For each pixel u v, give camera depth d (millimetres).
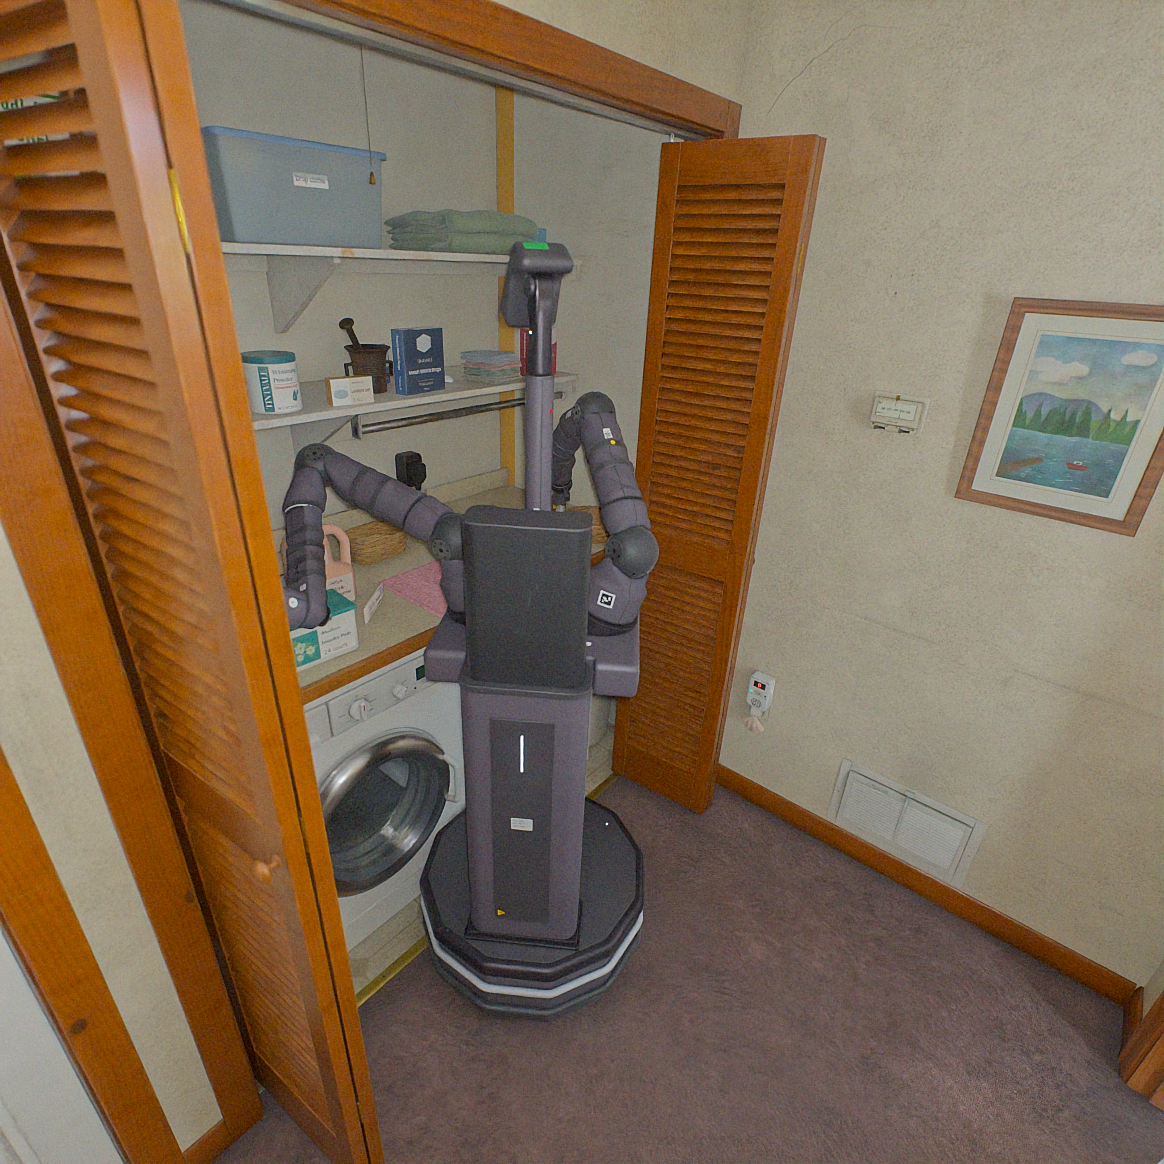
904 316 1578
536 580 1163
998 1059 1615
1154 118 1216
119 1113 1155
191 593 792
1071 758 1647
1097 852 1677
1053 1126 1492
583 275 2127
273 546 739
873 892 2036
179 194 570
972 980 1794
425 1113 1466
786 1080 1555
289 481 1997
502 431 2601
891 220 1533
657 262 1688
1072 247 1345
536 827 1404
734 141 1492
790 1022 1675
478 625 1214
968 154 1405
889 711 1921
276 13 879
